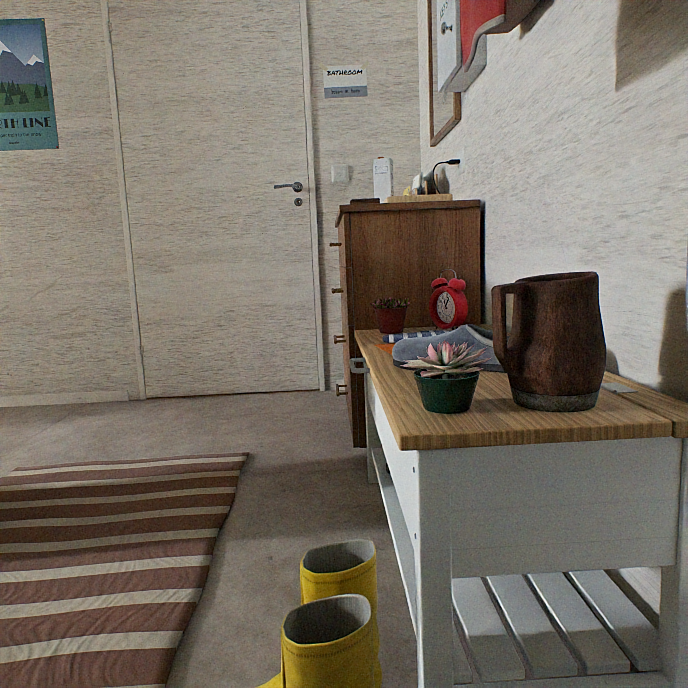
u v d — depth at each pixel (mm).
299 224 2736
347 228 1670
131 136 2647
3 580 1211
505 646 793
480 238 1746
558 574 964
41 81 2605
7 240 2706
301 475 1747
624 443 684
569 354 694
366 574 724
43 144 2646
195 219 2714
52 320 2770
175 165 2674
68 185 2679
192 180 2687
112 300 2767
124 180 2675
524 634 817
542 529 697
